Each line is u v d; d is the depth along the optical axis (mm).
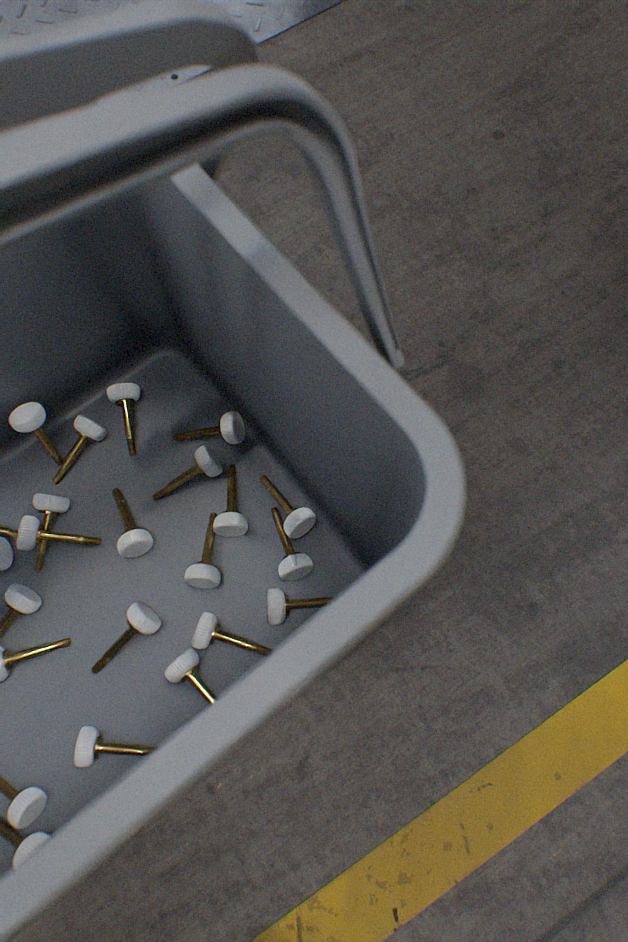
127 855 509
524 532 579
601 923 485
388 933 487
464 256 671
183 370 533
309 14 783
